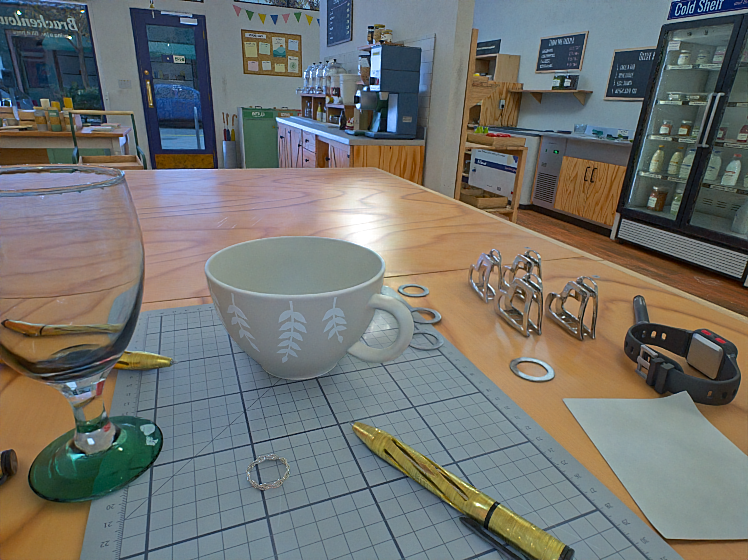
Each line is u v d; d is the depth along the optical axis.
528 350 0.364
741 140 3.344
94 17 5.976
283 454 0.244
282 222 0.693
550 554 0.184
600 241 4.328
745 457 0.261
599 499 0.225
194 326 0.371
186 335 0.357
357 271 0.345
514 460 0.248
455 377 0.320
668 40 3.666
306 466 0.237
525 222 4.896
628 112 4.801
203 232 0.625
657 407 0.301
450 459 0.246
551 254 0.604
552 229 4.669
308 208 0.785
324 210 0.777
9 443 0.246
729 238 3.337
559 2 5.505
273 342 0.268
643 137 3.950
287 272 0.360
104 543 0.192
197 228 0.642
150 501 0.213
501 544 0.195
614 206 4.324
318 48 7.116
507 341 0.377
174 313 0.391
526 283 0.385
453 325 0.399
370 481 0.229
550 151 5.016
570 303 0.456
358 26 4.390
